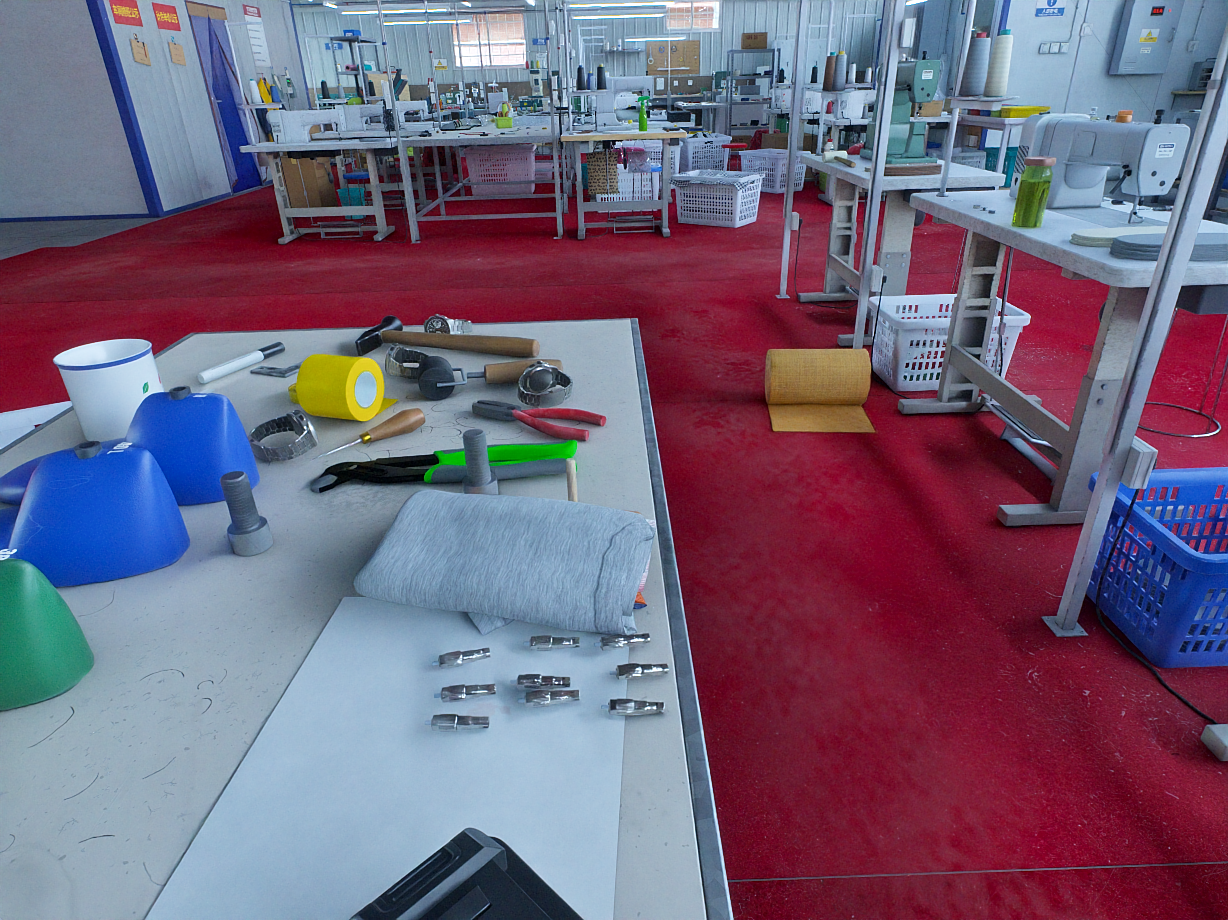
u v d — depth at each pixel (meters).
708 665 1.635
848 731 1.459
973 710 1.499
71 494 0.557
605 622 0.498
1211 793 1.313
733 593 1.861
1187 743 1.411
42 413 1.737
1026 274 4.676
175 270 5.491
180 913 0.341
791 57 15.371
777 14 15.498
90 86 7.359
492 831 0.375
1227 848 1.220
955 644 1.673
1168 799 1.305
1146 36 7.662
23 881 0.359
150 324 4.208
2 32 7.140
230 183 9.418
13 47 7.197
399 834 0.374
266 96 10.317
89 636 0.521
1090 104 8.090
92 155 7.638
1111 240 1.732
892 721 1.479
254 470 0.710
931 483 2.331
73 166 7.680
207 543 0.624
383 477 0.702
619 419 0.830
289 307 4.457
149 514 0.575
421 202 7.868
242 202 8.825
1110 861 1.206
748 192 6.409
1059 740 1.426
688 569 1.957
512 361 0.928
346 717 0.445
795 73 3.843
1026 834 1.252
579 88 5.642
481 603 0.502
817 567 1.949
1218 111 1.223
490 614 0.506
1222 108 1.221
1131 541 1.632
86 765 0.420
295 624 0.526
